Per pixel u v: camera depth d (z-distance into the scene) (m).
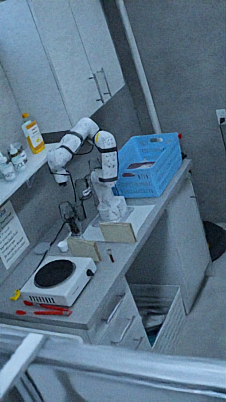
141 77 3.409
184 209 3.018
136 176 2.721
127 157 3.037
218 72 3.329
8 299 2.324
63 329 2.107
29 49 2.396
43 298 2.168
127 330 2.378
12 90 2.579
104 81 2.792
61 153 2.344
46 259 2.383
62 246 2.530
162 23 3.309
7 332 1.018
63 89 2.456
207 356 2.839
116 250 2.417
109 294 2.173
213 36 3.209
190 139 3.703
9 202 2.547
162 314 3.048
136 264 3.131
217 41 3.215
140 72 3.393
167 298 3.396
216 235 3.751
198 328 3.059
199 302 3.263
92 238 2.578
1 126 2.514
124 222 2.622
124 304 2.362
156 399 0.918
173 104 3.607
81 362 0.873
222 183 3.788
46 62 2.396
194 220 3.151
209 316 3.121
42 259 2.535
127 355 0.856
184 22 3.241
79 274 2.197
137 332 2.463
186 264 3.020
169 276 3.065
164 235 2.903
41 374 1.055
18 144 2.449
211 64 3.320
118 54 3.568
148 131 3.823
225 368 0.766
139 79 3.428
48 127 2.610
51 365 0.923
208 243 3.694
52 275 2.231
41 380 1.071
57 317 2.103
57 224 2.824
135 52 3.330
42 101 2.535
